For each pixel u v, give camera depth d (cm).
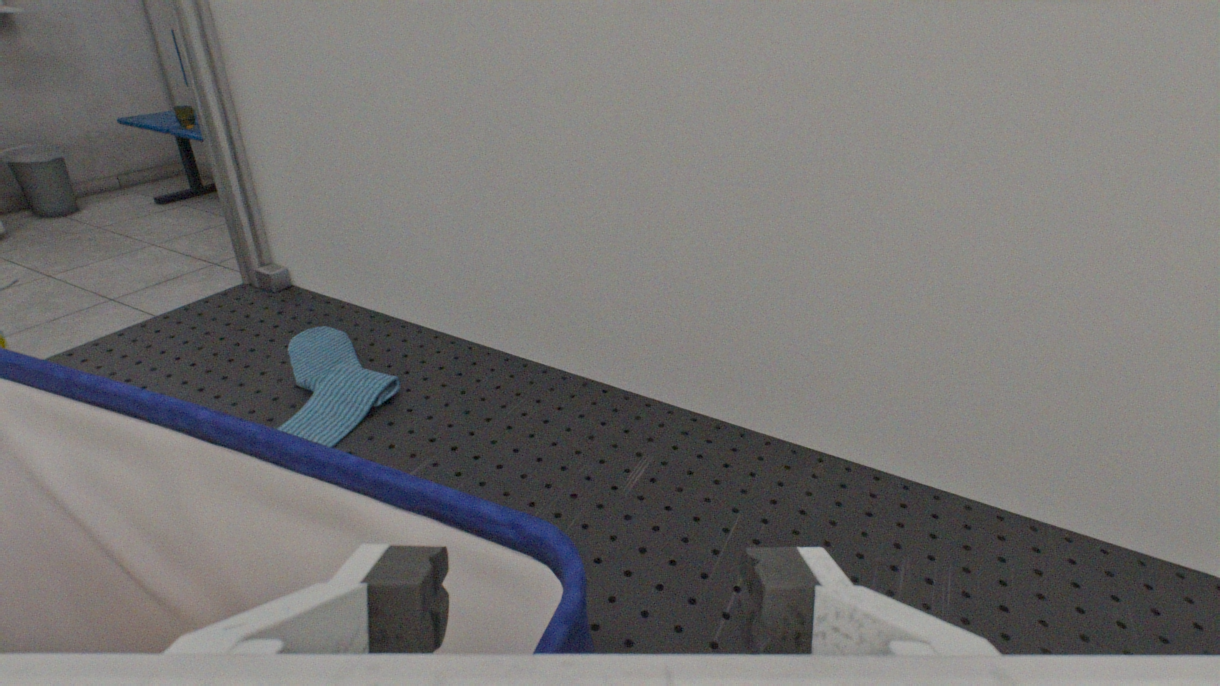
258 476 22.6
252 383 64.8
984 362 49.6
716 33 47.8
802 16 44.8
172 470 24.5
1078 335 45.9
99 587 32.4
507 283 67.9
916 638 8.5
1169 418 45.6
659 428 61.7
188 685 6.0
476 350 72.7
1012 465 52.2
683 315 59.9
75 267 259.6
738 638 42.2
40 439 26.9
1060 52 39.5
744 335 58.0
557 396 65.5
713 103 50.2
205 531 25.7
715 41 48.1
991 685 6.2
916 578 47.3
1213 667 6.7
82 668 6.2
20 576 33.3
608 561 47.2
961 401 51.7
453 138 62.8
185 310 77.8
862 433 57.0
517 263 66.1
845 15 43.7
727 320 58.1
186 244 286.0
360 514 21.2
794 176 49.9
